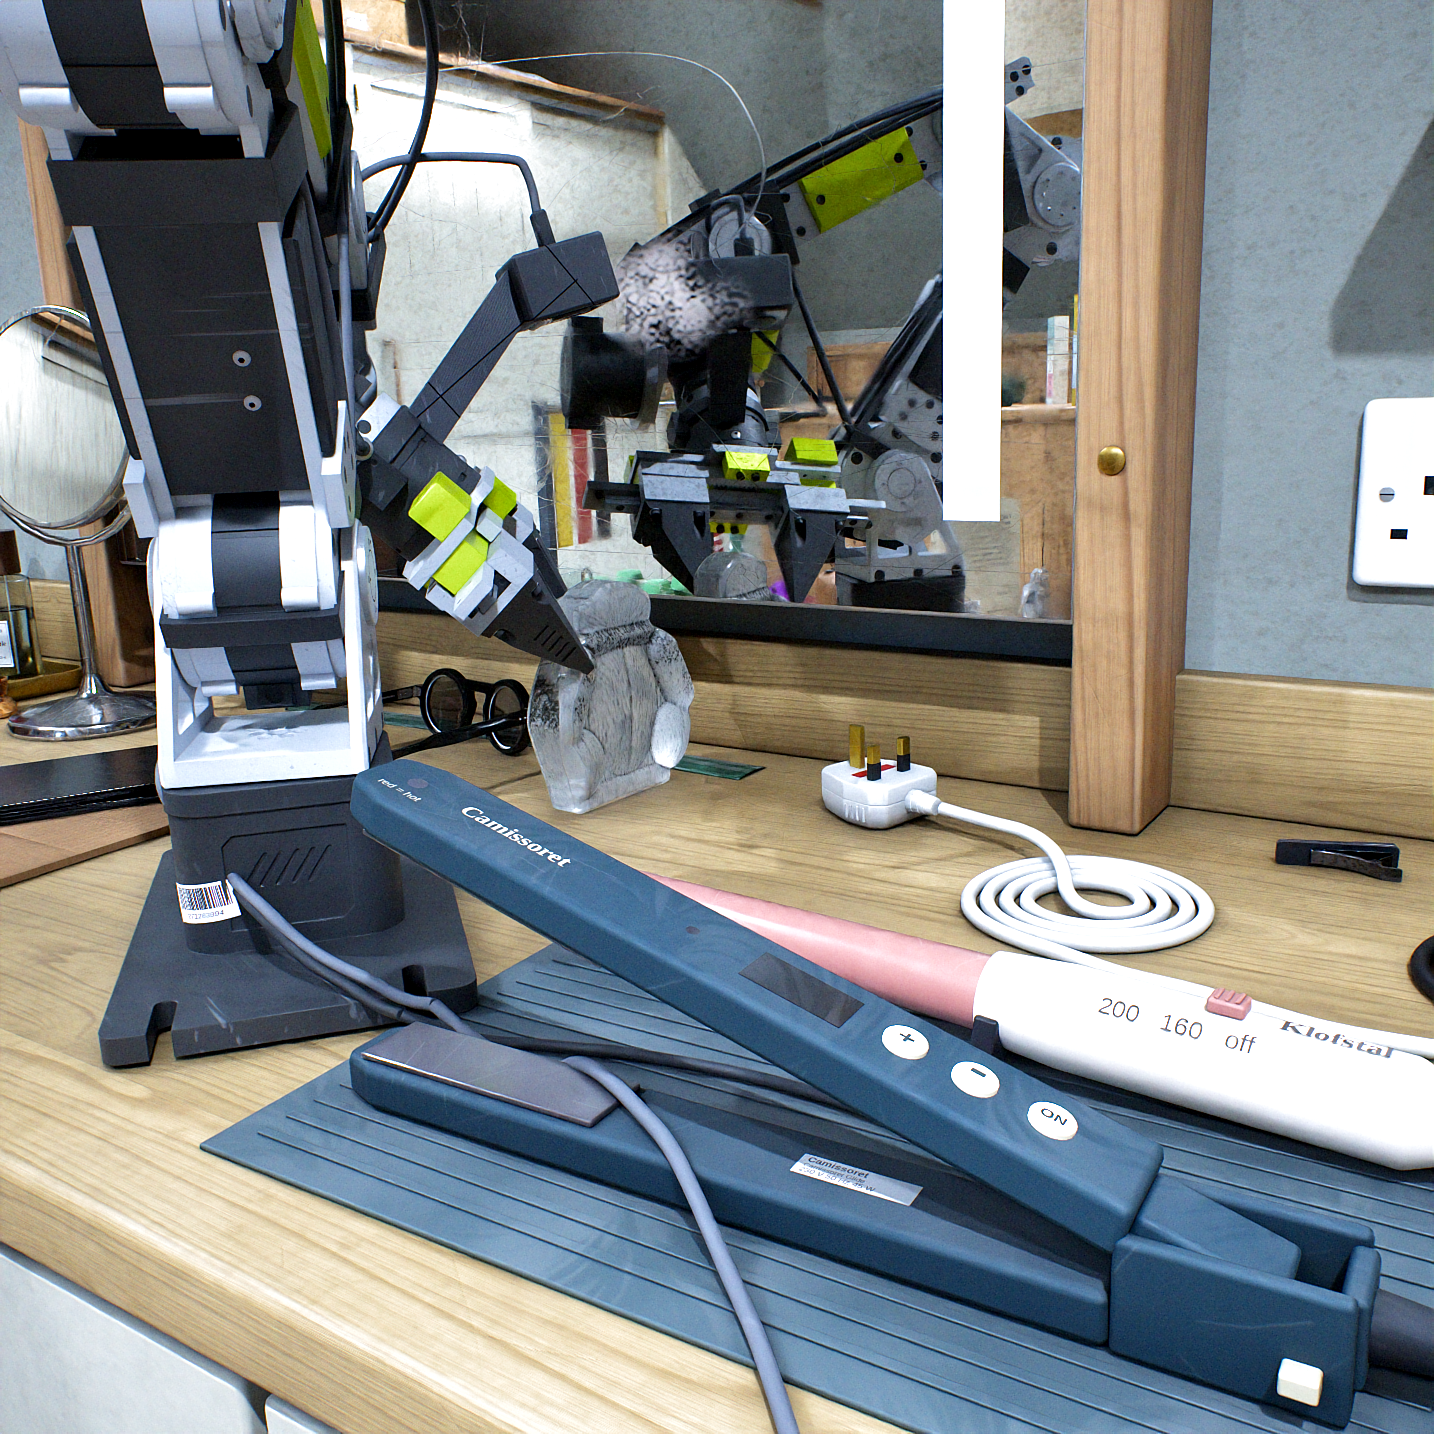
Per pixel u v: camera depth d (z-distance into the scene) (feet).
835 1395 0.975
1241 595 2.213
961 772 2.484
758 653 2.673
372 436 2.102
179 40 1.206
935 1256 1.060
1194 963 1.679
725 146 2.306
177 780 1.678
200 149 1.487
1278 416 2.125
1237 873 1.974
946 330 2.160
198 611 1.657
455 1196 1.234
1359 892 1.885
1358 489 2.066
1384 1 1.931
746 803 2.393
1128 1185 0.991
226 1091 1.453
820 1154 1.188
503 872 1.215
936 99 2.091
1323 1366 0.915
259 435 1.621
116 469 2.983
